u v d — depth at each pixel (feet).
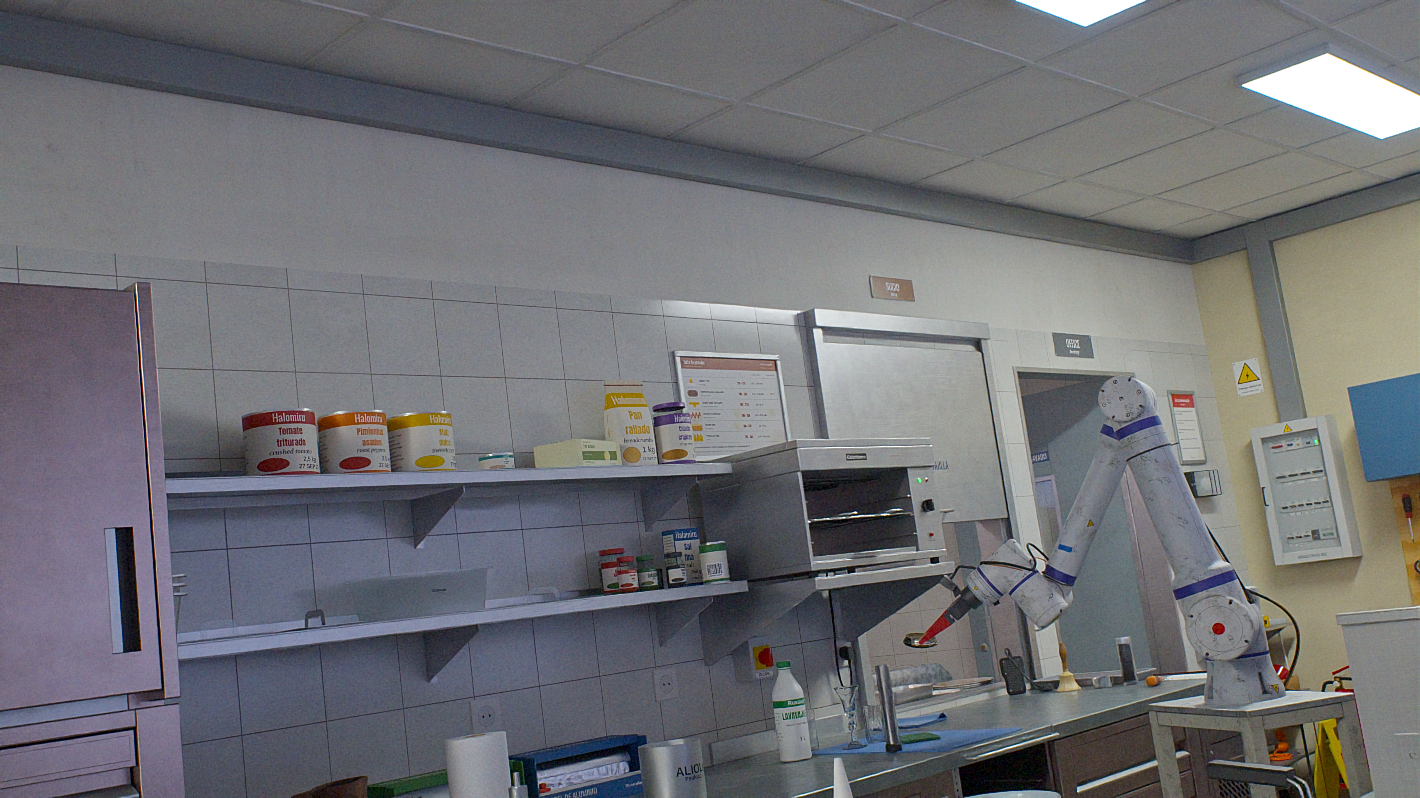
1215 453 21.123
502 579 11.675
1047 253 18.885
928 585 13.738
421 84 11.841
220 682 9.844
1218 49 13.537
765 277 14.768
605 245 13.259
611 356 13.021
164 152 10.354
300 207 11.057
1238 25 12.978
